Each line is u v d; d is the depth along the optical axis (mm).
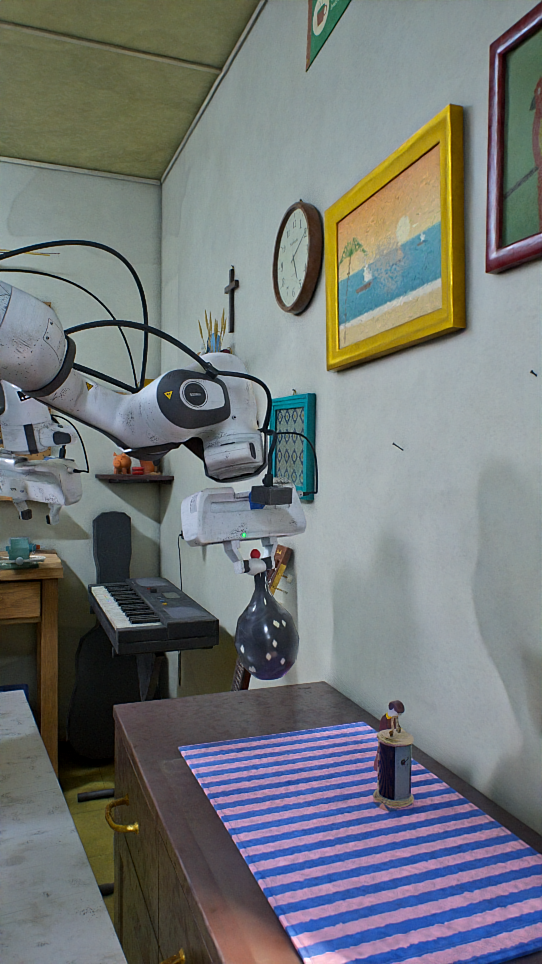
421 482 1217
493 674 1037
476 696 1075
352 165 1458
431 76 1187
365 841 908
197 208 2642
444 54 1151
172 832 932
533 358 958
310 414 1627
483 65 1057
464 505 1102
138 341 3238
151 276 3249
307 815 972
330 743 1218
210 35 2124
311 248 1578
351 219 1427
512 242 984
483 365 1058
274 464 1838
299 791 1042
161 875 975
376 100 1363
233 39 2143
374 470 1372
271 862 858
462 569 1107
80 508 3171
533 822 959
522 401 978
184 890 840
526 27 938
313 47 1635
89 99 2513
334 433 1540
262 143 1970
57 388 896
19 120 2677
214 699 1446
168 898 933
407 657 1260
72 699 2953
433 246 1155
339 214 1463
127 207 3199
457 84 1118
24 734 1331
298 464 1701
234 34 2118
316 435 1629
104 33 2120
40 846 951
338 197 1520
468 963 690
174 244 3005
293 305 1672
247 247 2094
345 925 744
